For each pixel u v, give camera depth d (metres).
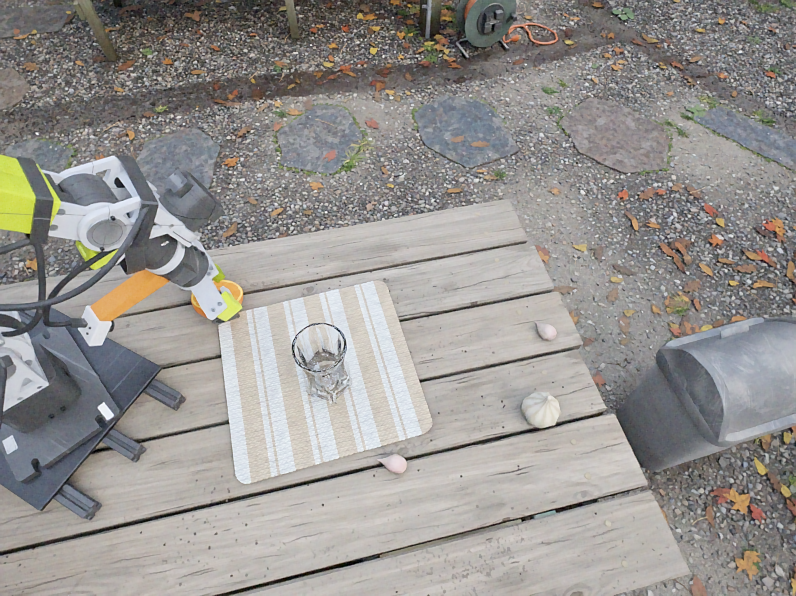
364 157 2.111
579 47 2.548
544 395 0.646
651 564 0.574
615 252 1.852
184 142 2.155
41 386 0.581
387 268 0.807
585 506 0.609
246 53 2.516
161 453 0.639
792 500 1.388
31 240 0.453
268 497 0.611
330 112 2.264
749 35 2.613
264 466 0.626
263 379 0.688
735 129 2.214
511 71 2.440
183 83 2.384
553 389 0.687
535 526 0.595
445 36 2.602
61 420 0.624
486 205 0.866
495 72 2.435
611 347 1.645
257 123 2.225
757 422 1.089
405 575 0.567
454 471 0.628
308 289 0.772
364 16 2.701
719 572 1.301
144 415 0.665
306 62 2.480
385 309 0.748
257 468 0.625
